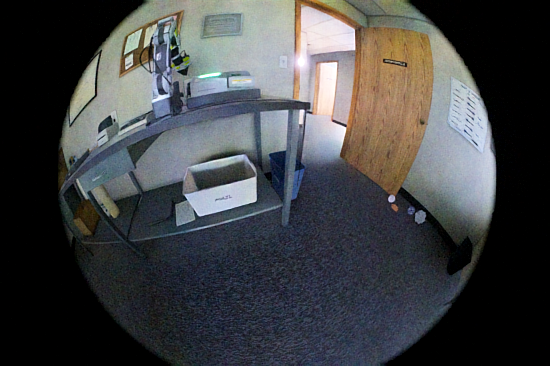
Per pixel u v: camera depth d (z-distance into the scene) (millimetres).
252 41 679
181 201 871
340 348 225
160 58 236
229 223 1050
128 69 320
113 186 682
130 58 267
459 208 427
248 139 1169
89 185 181
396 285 495
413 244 728
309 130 3074
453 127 414
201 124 919
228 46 643
